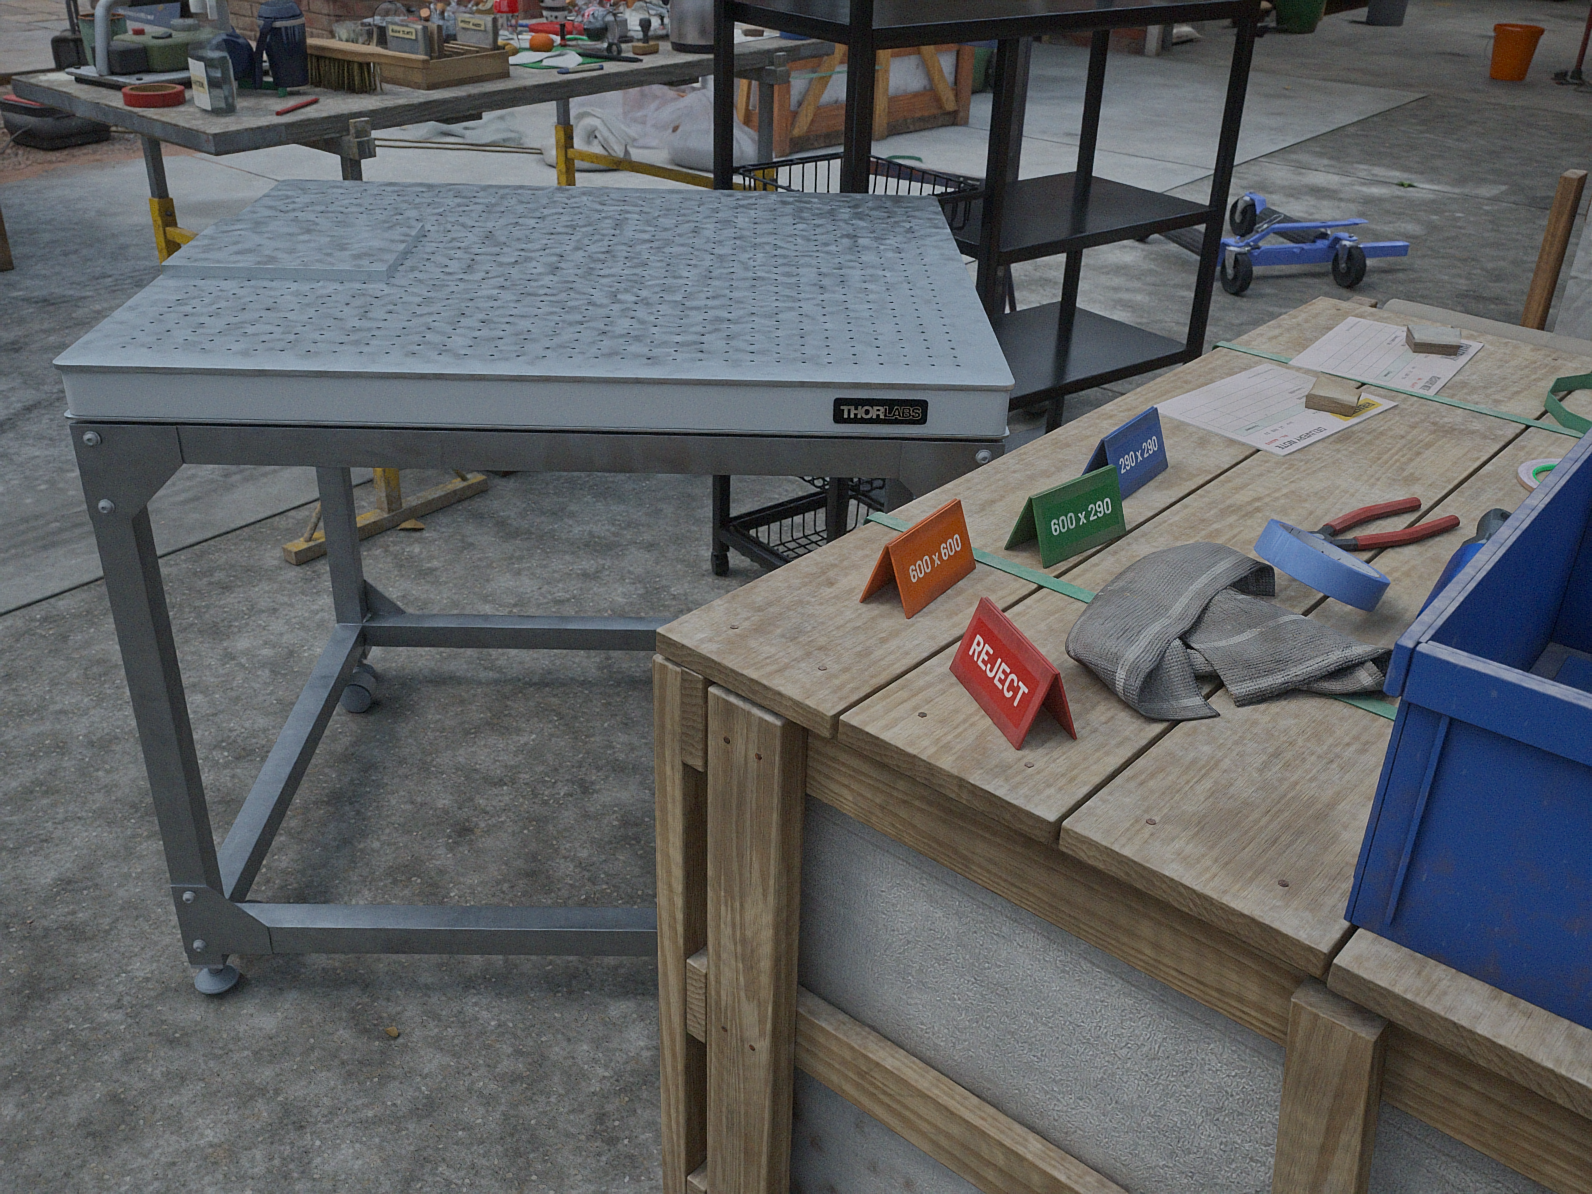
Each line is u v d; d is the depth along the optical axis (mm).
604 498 3009
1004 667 925
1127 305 4287
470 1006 1743
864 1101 1100
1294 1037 783
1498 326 1720
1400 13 10170
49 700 2293
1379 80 8086
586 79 2891
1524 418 1423
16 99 5622
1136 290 4424
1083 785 870
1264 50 8984
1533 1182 776
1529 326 2661
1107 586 1039
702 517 2943
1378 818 737
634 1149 1566
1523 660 959
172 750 1572
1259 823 842
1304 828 840
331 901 1900
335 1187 1513
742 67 3230
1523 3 11755
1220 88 7713
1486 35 9925
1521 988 720
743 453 1420
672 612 2598
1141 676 927
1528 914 704
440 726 2261
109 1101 1603
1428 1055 761
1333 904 782
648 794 2123
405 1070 1653
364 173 5465
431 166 5598
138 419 1386
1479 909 719
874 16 2140
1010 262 2386
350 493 2222
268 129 2395
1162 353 2752
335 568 2255
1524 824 689
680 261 1719
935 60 6345
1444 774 705
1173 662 961
